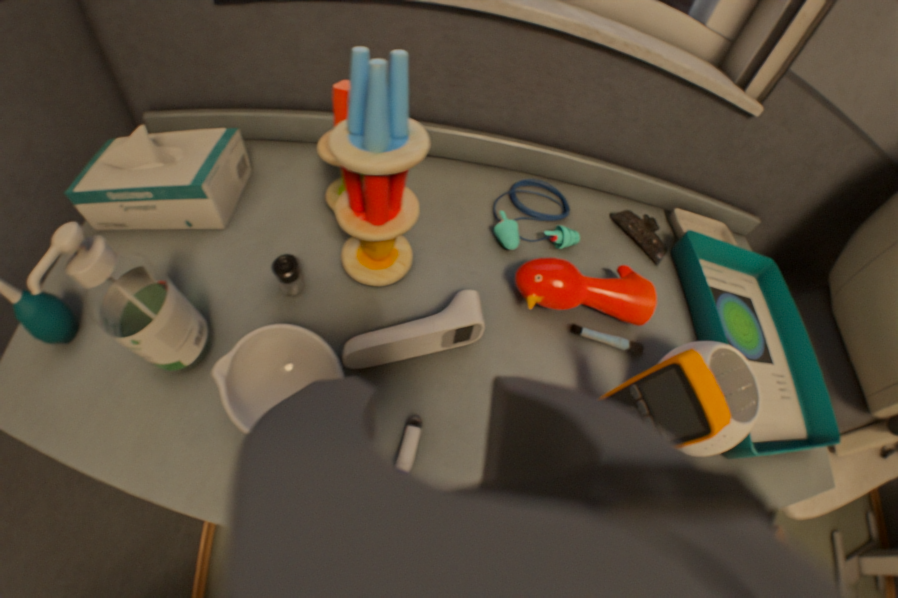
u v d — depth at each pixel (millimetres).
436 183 454
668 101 375
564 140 462
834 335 407
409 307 346
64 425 211
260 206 391
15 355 226
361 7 318
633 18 384
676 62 318
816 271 621
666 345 367
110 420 228
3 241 236
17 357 226
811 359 342
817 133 338
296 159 447
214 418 255
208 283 324
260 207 390
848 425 358
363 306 339
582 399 77
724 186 476
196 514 208
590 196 497
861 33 196
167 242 342
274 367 248
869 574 689
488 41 349
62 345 249
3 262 240
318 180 428
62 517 305
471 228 417
